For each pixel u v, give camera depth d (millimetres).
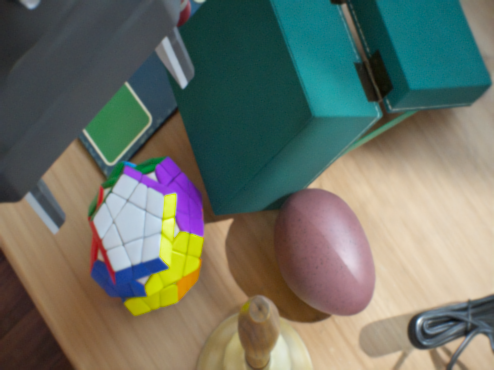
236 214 937
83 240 929
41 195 585
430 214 941
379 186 946
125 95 954
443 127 959
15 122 528
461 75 914
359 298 880
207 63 880
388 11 886
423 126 958
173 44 592
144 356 909
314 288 878
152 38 555
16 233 929
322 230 873
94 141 944
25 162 542
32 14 471
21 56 502
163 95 955
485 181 949
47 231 930
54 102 537
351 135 881
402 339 917
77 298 918
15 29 471
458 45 927
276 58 841
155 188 858
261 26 848
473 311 884
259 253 930
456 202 944
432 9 924
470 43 939
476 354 916
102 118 949
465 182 948
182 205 871
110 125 948
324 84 845
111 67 547
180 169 945
